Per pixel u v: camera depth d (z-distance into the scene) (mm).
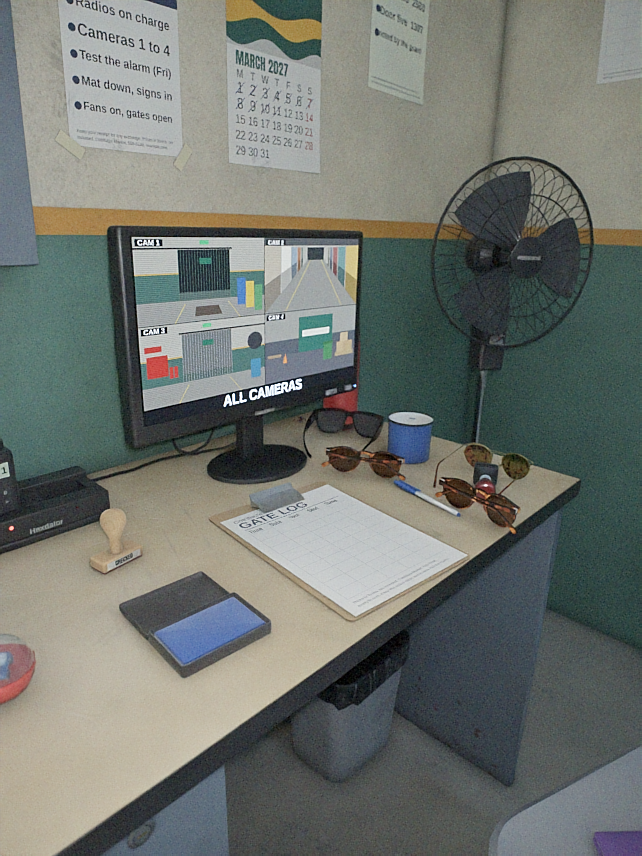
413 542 814
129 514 882
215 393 944
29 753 475
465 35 1493
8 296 859
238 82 1050
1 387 882
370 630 639
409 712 1453
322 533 833
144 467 1056
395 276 1518
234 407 982
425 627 1354
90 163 899
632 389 1591
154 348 844
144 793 445
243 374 977
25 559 755
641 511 1643
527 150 1645
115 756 476
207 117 1024
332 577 727
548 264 1313
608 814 745
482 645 1251
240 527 844
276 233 958
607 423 1657
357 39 1231
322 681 589
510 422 1867
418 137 1454
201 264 867
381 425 1185
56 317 917
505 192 1230
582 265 1611
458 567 764
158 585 709
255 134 1104
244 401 992
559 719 1474
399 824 1200
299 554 777
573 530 1797
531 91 1602
